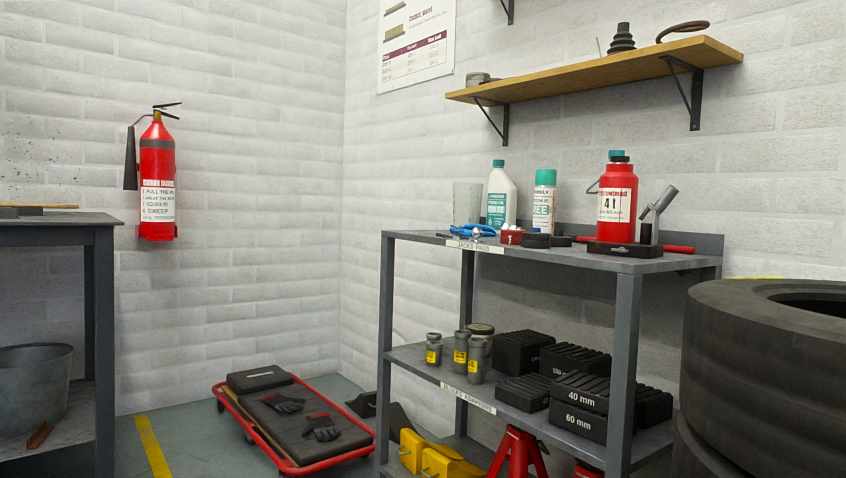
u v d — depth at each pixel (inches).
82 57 79.35
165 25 86.06
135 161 81.53
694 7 49.32
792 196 43.03
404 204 90.07
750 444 23.27
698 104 48.90
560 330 62.82
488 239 55.86
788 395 21.62
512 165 69.00
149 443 77.23
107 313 60.84
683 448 28.29
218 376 95.87
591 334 59.19
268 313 101.02
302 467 65.65
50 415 64.36
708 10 48.29
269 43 97.12
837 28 40.56
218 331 95.25
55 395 64.67
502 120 70.44
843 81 40.30
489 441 73.26
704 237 47.22
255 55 95.67
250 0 94.33
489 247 48.95
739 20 46.21
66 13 77.74
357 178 103.65
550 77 53.96
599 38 57.87
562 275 62.48
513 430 54.58
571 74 52.35
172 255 89.35
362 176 101.99
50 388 63.82
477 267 74.91
